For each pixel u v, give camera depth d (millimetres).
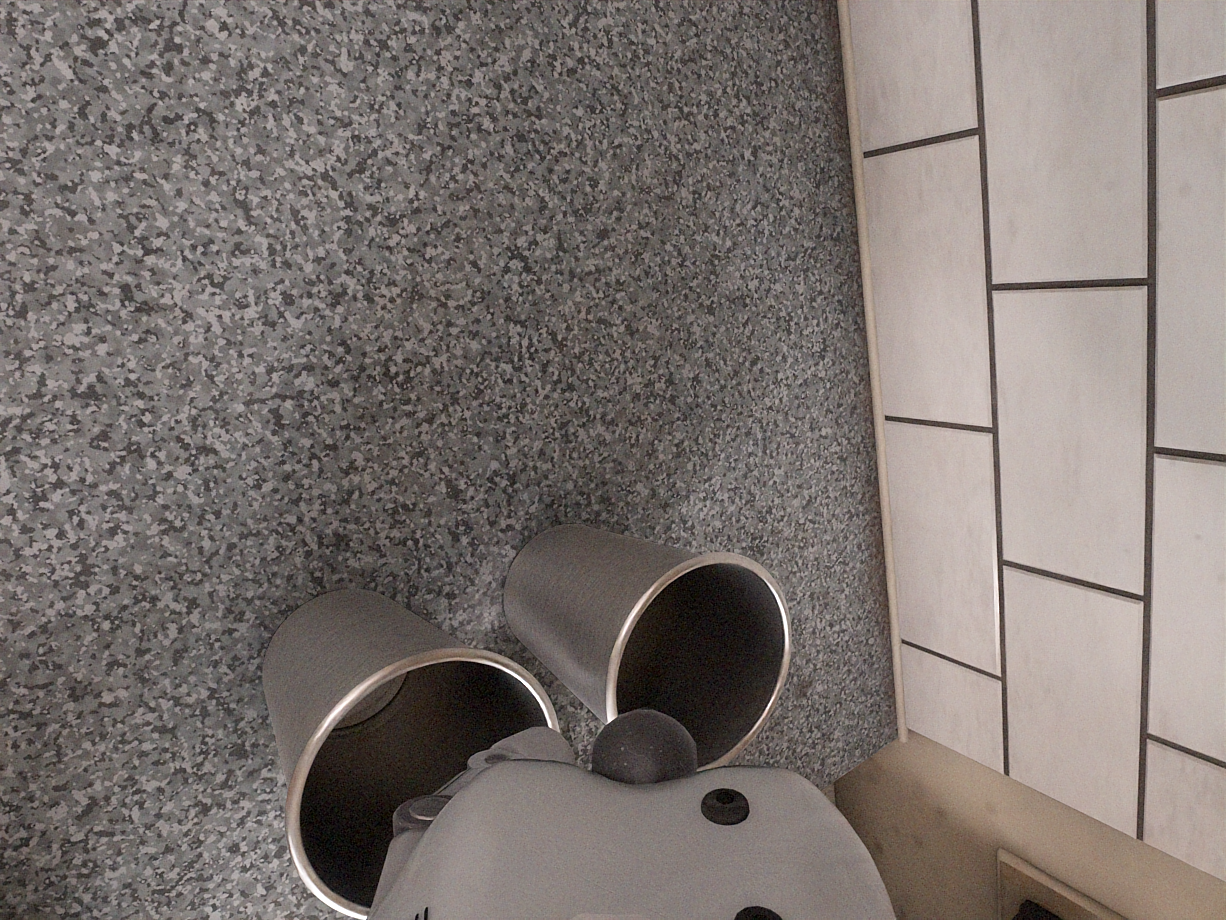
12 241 258
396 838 153
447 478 353
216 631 310
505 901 88
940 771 550
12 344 262
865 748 542
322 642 279
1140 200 343
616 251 383
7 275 259
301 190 304
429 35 322
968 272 421
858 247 471
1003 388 423
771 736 489
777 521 466
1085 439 393
